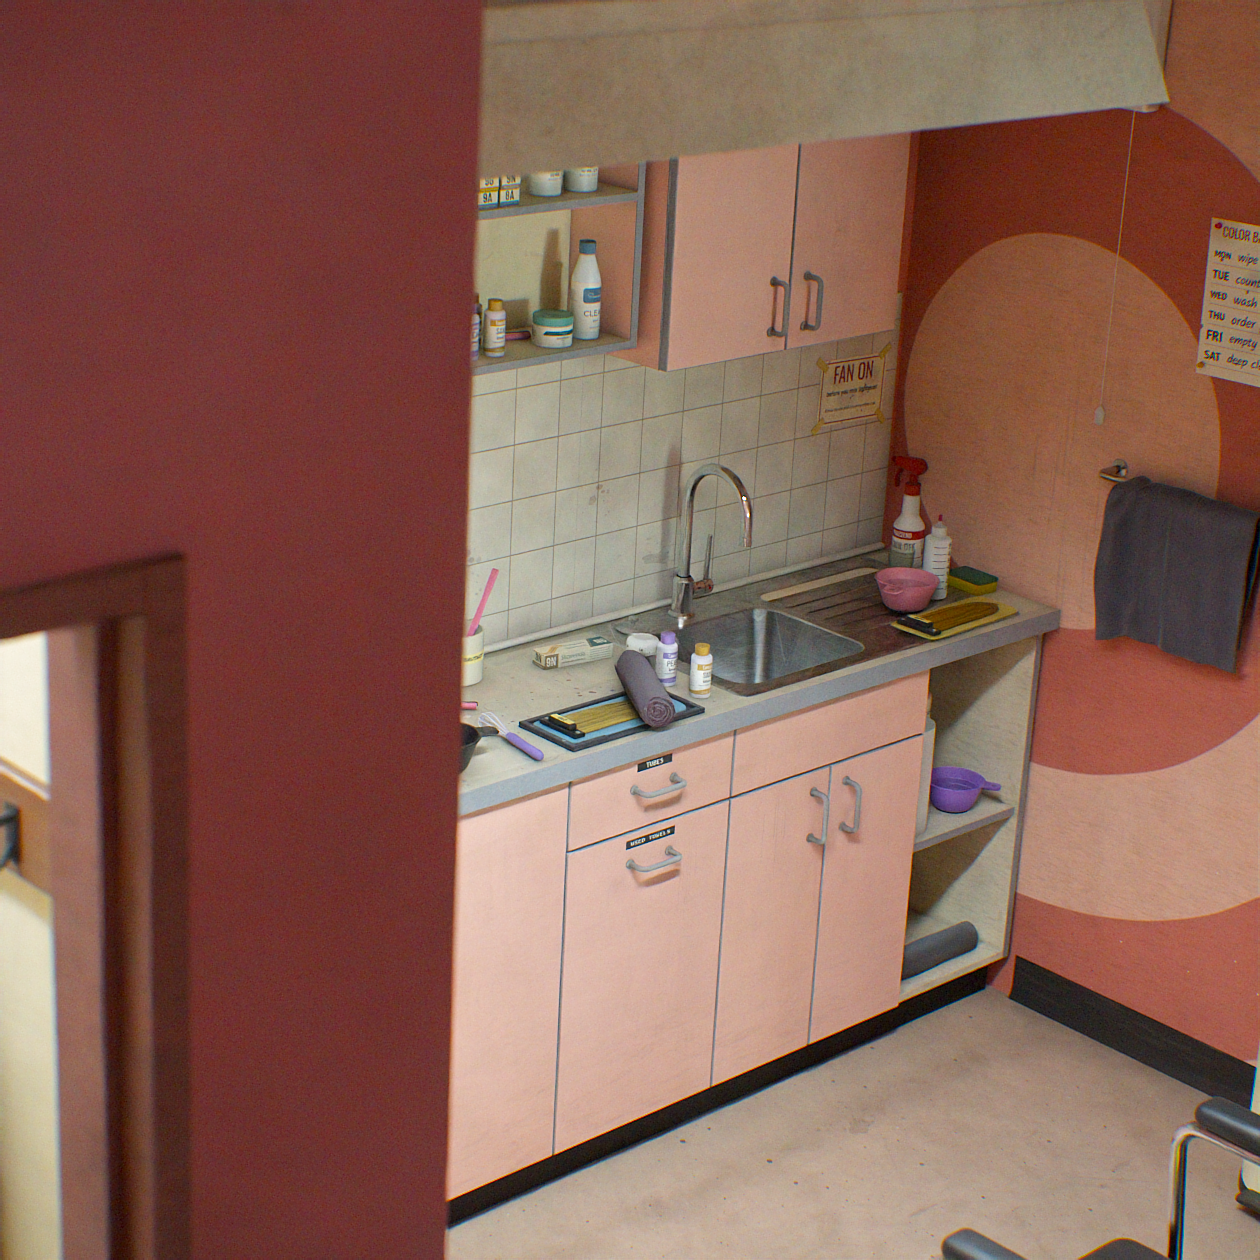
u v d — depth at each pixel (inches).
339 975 83.78
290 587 77.92
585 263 188.39
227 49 71.15
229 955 80.40
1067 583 214.50
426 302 78.35
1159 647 205.27
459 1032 181.58
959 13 115.13
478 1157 186.57
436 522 81.10
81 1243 84.72
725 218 190.81
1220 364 199.49
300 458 76.81
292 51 72.59
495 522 195.98
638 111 102.22
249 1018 81.70
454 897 86.30
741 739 193.06
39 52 67.36
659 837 189.95
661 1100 198.71
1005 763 221.24
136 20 69.00
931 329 219.58
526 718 186.99
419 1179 89.01
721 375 207.96
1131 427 206.73
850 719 201.10
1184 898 212.26
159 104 70.20
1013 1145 204.94
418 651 82.12
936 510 223.18
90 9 68.00
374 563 79.87
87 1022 80.39
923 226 217.97
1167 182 199.73
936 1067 215.77
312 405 76.55
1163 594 203.66
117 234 70.46
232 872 79.54
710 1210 194.18
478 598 197.01
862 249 201.81
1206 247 198.36
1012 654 218.28
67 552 72.26
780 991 204.84
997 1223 194.52
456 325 79.39
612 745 183.18
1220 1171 202.91
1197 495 200.35
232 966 80.61
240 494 75.70
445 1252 90.95
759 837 197.71
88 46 68.26
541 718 185.24
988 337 215.34
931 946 221.10
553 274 193.03
